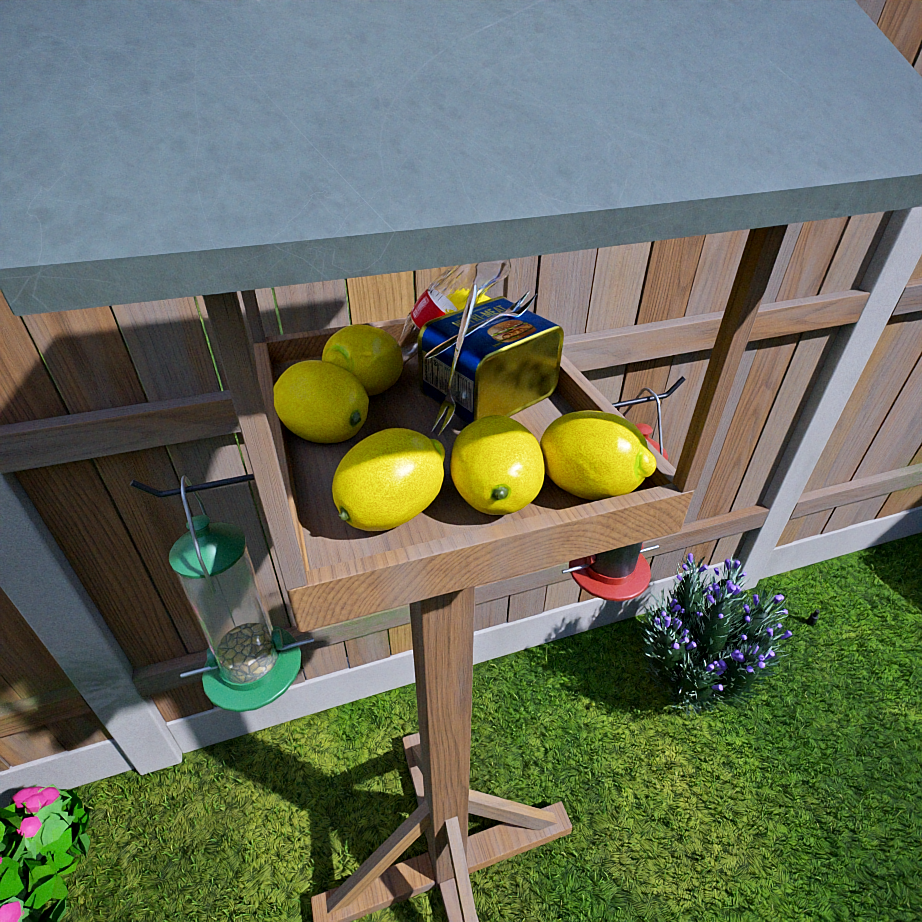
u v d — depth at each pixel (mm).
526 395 595
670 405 1369
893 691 1702
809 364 1435
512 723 1620
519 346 548
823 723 1626
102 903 1309
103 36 230
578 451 452
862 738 1596
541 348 572
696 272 1164
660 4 301
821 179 259
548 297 1086
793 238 1188
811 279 1274
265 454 319
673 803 1465
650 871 1354
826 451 1686
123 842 1400
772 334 1289
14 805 1193
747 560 1860
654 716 1638
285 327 961
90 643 1192
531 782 1501
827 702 1674
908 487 1904
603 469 446
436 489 453
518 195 227
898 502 2009
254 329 649
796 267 1240
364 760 1543
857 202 269
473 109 245
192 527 507
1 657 1180
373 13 262
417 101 242
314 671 1540
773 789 1493
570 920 1283
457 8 273
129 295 195
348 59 246
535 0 286
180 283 198
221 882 1337
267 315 942
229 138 217
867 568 2061
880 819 1443
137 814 1446
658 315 1194
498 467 433
